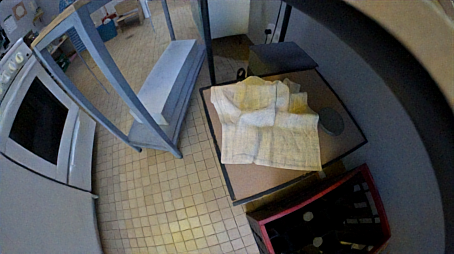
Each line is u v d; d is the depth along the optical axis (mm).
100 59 212
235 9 955
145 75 1094
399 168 316
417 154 241
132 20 1798
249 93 391
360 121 476
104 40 1547
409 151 273
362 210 386
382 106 360
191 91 819
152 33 1507
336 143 349
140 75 1098
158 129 499
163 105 621
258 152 335
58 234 232
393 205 331
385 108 349
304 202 330
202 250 546
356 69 424
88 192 584
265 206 653
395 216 312
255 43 1150
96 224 532
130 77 1094
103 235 515
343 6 54
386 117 353
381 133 386
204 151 786
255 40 1130
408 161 278
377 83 355
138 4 1519
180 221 610
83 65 1321
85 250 328
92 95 1016
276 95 340
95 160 731
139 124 691
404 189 288
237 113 378
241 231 595
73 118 567
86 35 157
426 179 199
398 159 320
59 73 239
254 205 655
